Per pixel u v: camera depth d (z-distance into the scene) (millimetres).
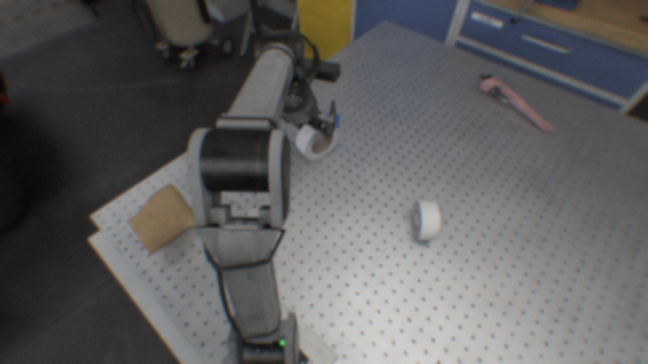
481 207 732
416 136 868
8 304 1425
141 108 2197
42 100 2264
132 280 646
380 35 1175
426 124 895
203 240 289
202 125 2088
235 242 283
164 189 699
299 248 679
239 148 276
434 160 817
